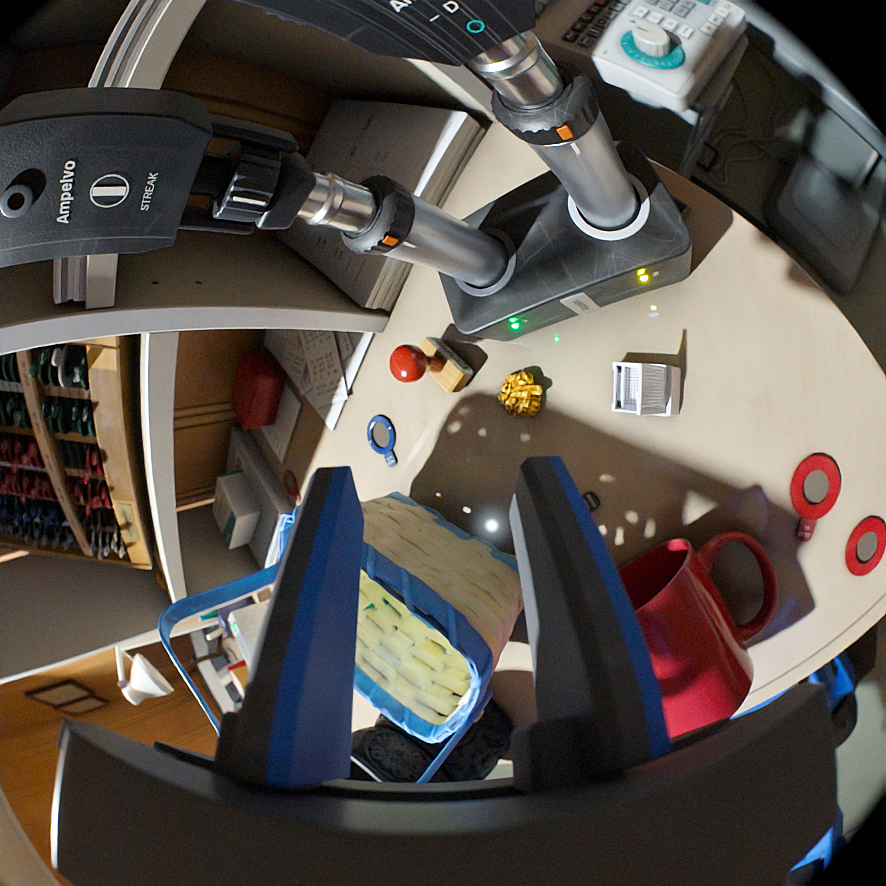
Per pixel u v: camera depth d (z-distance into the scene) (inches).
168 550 13.47
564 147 2.74
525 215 5.84
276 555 21.76
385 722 11.53
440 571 7.88
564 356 8.00
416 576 7.35
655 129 8.62
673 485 6.68
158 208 2.39
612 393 7.36
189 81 5.87
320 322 10.00
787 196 10.58
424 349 10.02
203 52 4.84
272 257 11.60
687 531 6.54
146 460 10.29
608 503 7.94
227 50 4.88
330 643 1.99
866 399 2.60
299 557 2.13
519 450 9.47
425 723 8.87
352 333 12.96
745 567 5.46
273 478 20.55
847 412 3.10
